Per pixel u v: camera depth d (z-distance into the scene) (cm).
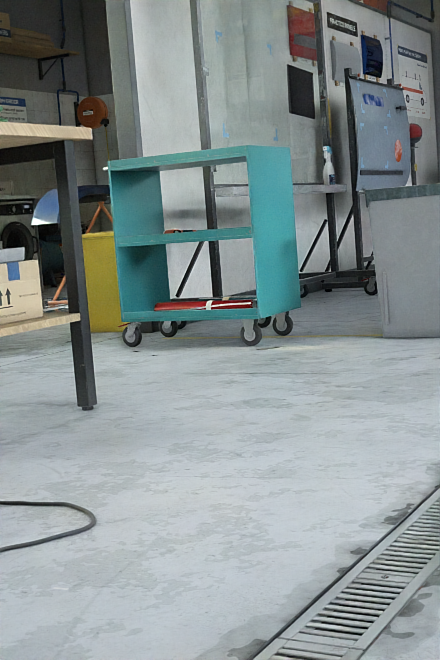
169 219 538.7
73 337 311.3
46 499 212.7
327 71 731.2
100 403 324.0
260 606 145.4
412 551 164.2
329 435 252.4
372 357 377.3
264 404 300.5
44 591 158.2
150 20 525.2
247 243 617.2
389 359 369.2
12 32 979.0
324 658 127.0
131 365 406.4
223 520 188.2
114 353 449.2
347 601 145.1
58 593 156.8
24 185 1039.9
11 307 293.5
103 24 1118.2
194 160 433.8
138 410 306.7
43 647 136.8
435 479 204.8
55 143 304.8
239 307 442.2
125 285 463.8
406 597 144.8
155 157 442.6
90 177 1139.9
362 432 252.8
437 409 273.6
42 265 1008.0
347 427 260.0
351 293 668.3
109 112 1129.7
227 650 131.4
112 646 135.4
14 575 166.7
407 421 261.5
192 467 230.6
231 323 537.8
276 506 194.6
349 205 764.6
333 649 129.4
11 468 243.4
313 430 259.6
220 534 180.0
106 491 215.4
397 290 421.9
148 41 523.2
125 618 144.8
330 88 735.7
